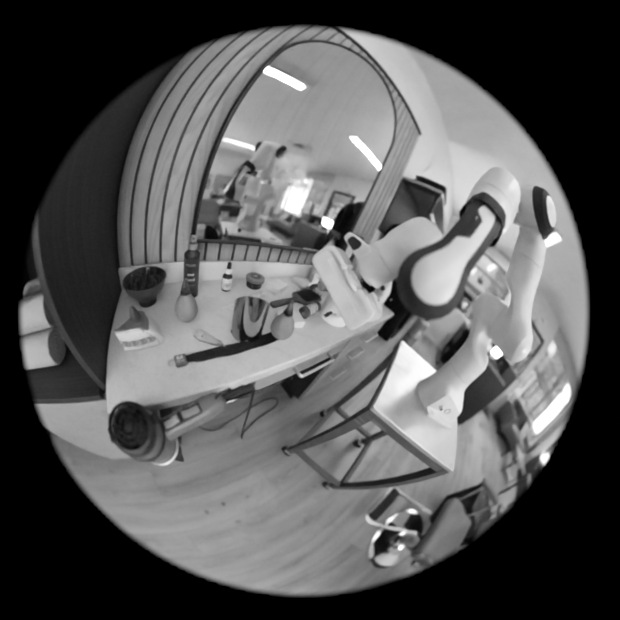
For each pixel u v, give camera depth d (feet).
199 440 2.038
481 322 0.909
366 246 0.963
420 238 0.740
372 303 1.114
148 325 0.751
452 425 1.003
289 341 1.444
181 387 0.749
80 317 0.291
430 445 0.820
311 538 0.921
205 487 1.341
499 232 0.356
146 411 0.413
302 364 1.663
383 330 3.600
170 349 0.893
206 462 1.758
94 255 0.408
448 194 4.661
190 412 0.593
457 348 7.439
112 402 0.393
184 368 0.851
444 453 0.741
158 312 1.055
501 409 4.506
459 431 3.770
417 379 1.508
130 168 0.430
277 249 2.047
